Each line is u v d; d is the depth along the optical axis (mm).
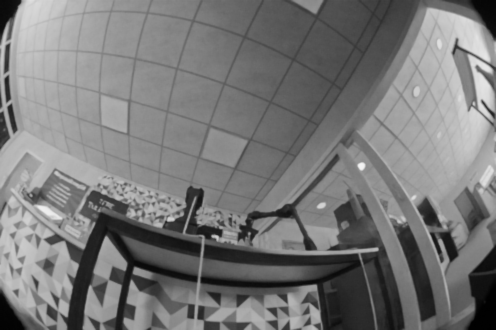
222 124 2230
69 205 1857
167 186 3014
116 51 1442
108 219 328
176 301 615
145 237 346
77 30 1033
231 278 677
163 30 1393
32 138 1893
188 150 2492
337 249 601
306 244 772
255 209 3448
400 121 2103
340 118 1831
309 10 1273
